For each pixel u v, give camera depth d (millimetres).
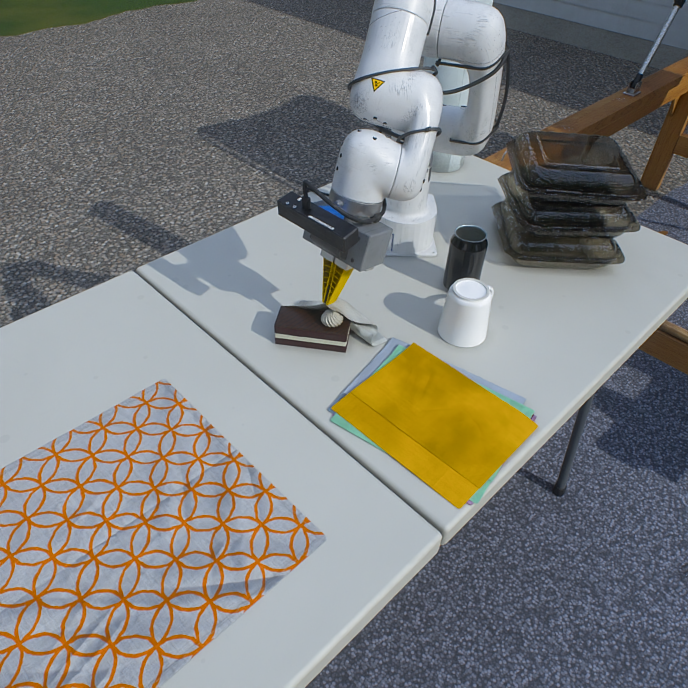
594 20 4508
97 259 2421
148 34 4646
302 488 785
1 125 3345
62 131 3307
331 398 904
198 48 4425
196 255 1172
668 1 4111
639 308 1083
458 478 798
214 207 2745
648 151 3303
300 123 3467
